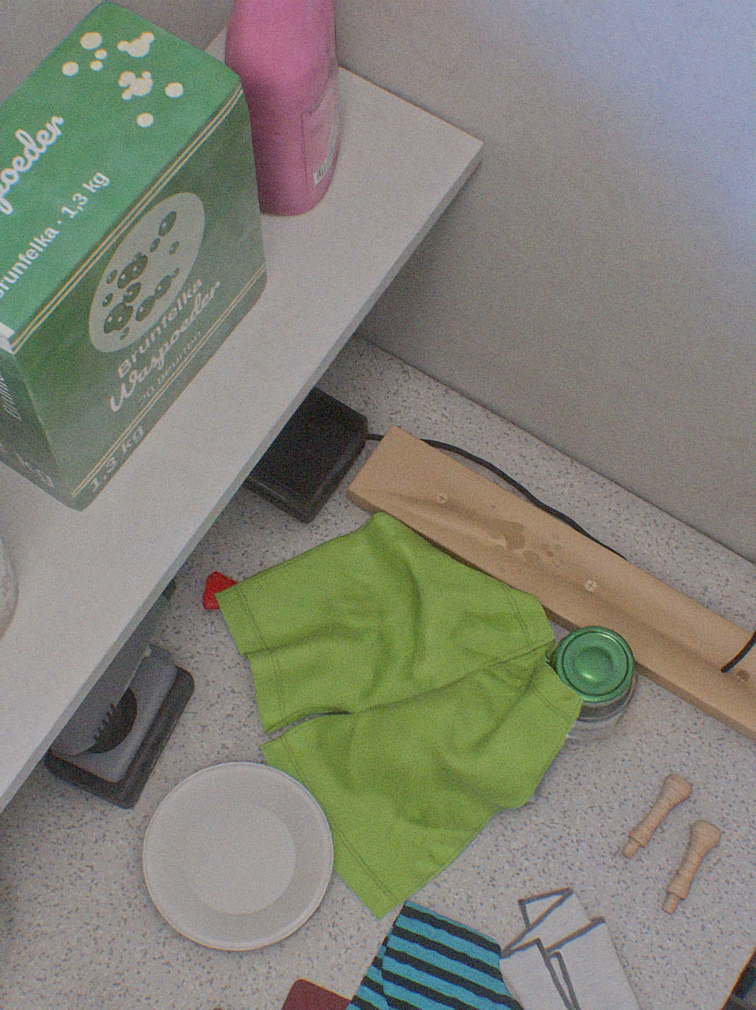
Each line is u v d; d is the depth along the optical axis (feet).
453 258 4.100
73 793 4.240
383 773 4.166
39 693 3.090
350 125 3.579
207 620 4.422
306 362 3.358
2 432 3.051
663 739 4.304
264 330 3.385
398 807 4.200
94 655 3.119
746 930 4.114
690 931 4.113
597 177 3.457
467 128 3.586
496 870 4.172
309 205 3.456
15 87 3.060
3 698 3.086
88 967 4.071
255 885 4.135
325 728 4.272
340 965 4.079
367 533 4.477
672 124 3.164
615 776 4.266
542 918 4.115
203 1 3.542
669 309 3.720
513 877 4.165
